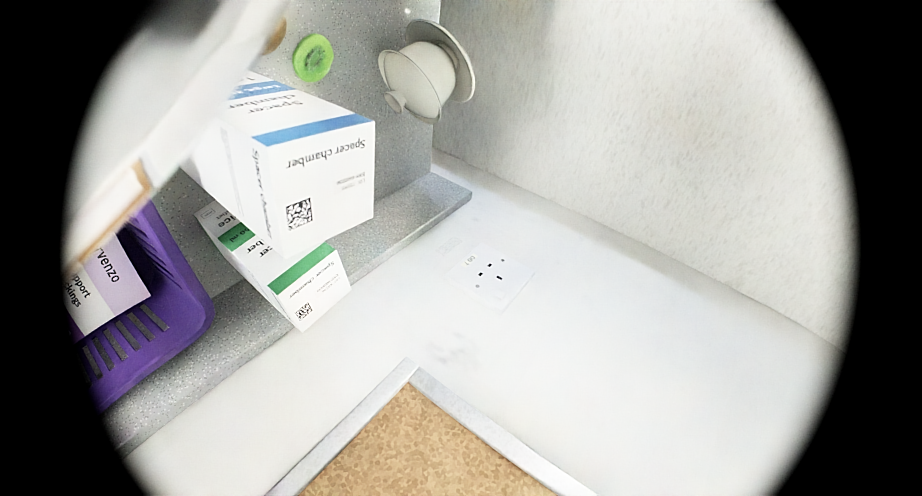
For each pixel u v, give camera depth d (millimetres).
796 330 438
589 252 518
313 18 313
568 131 528
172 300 290
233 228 295
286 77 322
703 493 280
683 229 495
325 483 257
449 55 391
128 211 59
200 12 53
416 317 400
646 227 529
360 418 294
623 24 409
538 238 530
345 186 218
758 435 322
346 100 394
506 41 511
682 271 507
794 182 376
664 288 476
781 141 365
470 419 304
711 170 433
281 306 273
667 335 415
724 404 349
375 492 258
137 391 275
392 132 483
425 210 520
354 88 395
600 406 341
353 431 285
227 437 280
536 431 317
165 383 286
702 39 366
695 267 511
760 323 443
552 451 305
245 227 296
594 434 319
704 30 359
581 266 493
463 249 494
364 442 285
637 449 310
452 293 432
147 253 266
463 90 431
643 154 478
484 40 531
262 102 212
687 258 512
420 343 375
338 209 223
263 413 301
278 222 189
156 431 267
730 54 356
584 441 313
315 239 218
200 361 308
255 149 171
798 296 431
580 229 558
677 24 373
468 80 410
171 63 54
